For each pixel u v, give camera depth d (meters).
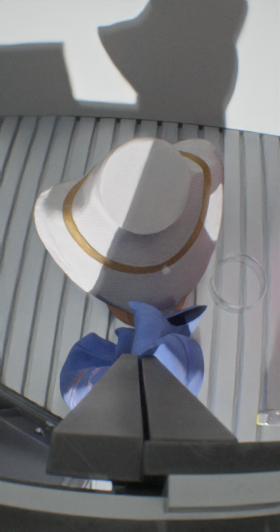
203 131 0.629
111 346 0.509
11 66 0.528
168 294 0.416
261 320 0.525
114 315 0.529
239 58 0.477
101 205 0.314
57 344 0.532
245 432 0.478
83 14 0.431
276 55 0.457
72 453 0.072
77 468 0.070
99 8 0.420
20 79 0.557
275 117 0.582
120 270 0.369
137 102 0.596
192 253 0.389
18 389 0.501
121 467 0.071
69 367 0.489
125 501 0.066
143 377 0.129
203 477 0.065
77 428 0.078
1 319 0.532
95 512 0.064
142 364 0.149
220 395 0.495
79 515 0.062
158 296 0.412
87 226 0.330
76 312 0.534
